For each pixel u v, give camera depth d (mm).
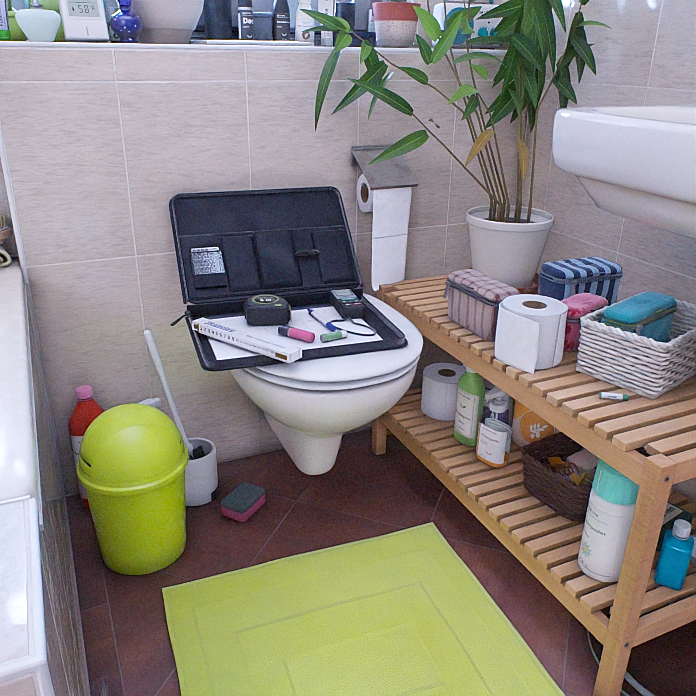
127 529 1264
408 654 1148
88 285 1394
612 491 1037
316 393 1147
